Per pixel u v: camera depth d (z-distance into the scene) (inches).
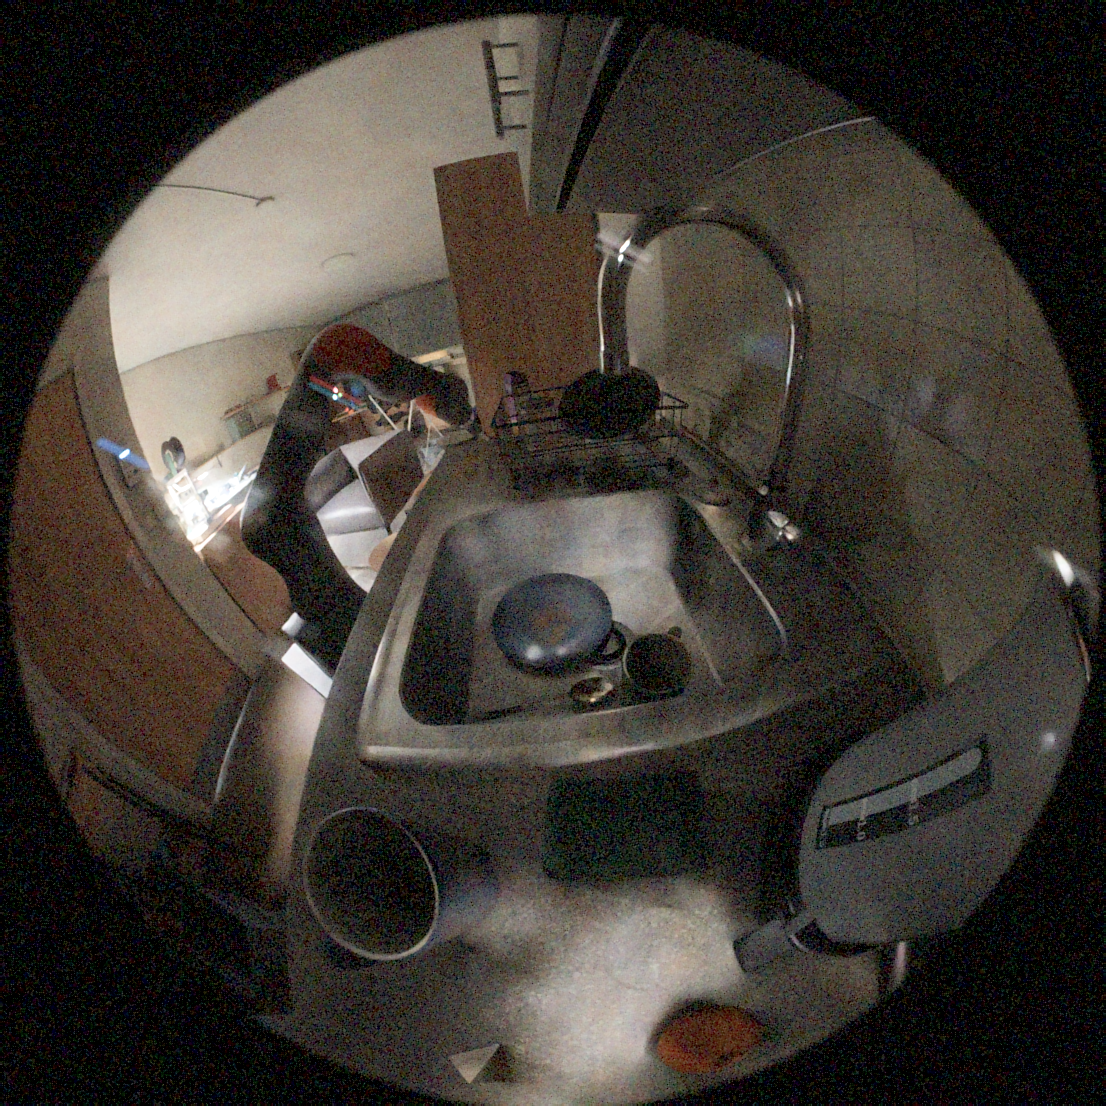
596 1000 2.44
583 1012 2.14
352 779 7.49
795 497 14.22
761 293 11.30
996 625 3.08
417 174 32.47
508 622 19.36
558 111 4.00
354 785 7.33
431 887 4.96
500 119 5.18
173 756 21.49
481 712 15.24
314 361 18.99
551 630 18.70
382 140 16.09
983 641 3.59
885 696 6.73
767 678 8.65
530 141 6.45
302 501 19.82
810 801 4.67
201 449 71.72
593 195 13.39
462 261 33.75
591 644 17.20
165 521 29.95
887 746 3.34
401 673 10.68
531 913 4.64
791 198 5.34
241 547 52.37
